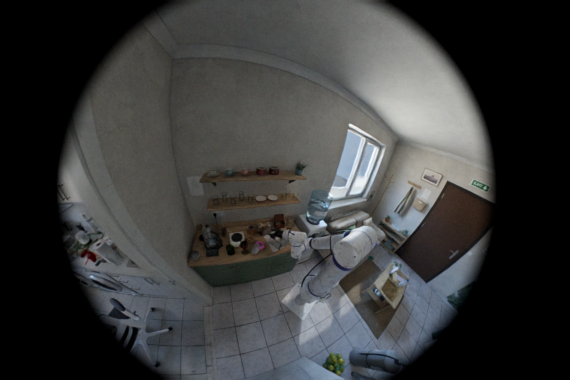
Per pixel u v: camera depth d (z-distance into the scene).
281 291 1.278
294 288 1.321
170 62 0.344
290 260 1.293
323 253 1.690
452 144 0.528
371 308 0.902
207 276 0.934
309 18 0.204
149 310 0.513
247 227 1.294
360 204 2.295
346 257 0.370
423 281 0.960
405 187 1.697
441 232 0.893
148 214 0.416
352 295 1.155
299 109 0.890
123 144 0.236
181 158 0.752
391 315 0.707
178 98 0.525
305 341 0.673
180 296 0.882
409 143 1.474
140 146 0.344
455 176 0.695
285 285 1.367
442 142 0.670
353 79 0.619
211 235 0.867
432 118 0.471
